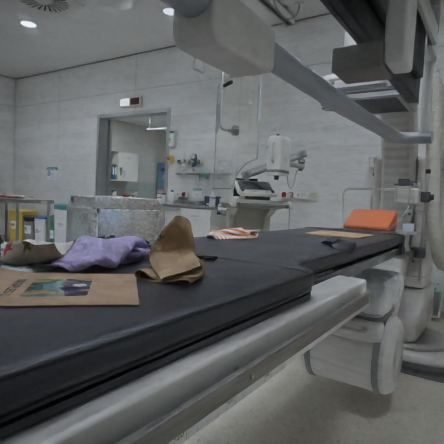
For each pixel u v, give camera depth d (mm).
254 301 602
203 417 437
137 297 512
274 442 1743
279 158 3074
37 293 507
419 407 2109
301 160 3537
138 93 5940
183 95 5489
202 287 594
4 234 7704
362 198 4241
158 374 432
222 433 1790
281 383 2308
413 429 1898
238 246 1121
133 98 5931
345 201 4338
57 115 6990
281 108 4713
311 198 4531
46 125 7167
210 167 5279
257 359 542
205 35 533
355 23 808
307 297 782
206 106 5288
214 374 489
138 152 10364
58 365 336
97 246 699
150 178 10787
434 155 2318
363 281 1025
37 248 659
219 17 527
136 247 776
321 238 1499
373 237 1665
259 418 1928
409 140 1500
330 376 2094
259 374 538
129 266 737
